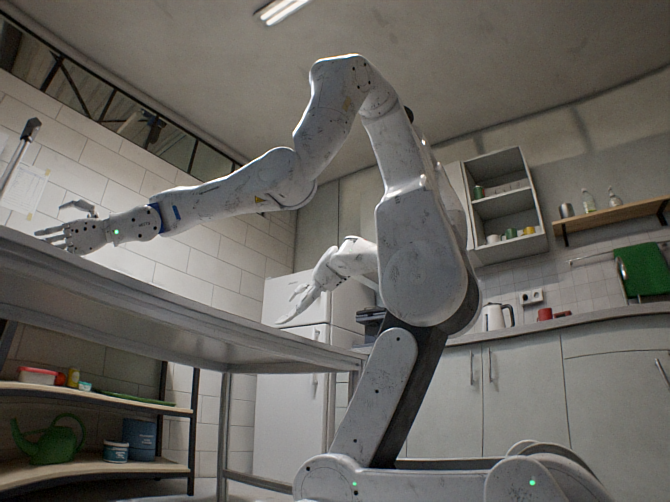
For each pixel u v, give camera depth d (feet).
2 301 3.139
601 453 3.973
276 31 6.648
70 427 4.872
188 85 7.981
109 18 6.053
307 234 11.572
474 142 8.998
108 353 6.328
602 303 5.951
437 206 2.194
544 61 6.605
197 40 6.750
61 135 6.184
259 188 2.159
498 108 8.166
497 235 7.285
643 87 6.653
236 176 2.285
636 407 3.922
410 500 1.648
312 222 11.615
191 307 2.695
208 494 5.828
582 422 4.202
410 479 1.697
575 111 7.391
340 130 2.193
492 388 5.214
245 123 9.338
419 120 8.959
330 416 6.909
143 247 7.512
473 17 5.936
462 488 1.535
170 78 7.714
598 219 6.170
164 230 2.572
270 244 10.835
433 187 2.575
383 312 7.397
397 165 2.646
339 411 6.729
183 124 9.014
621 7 5.624
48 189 5.857
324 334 7.344
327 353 4.075
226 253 9.431
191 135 9.306
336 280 3.781
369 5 5.978
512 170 7.952
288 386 7.429
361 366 4.644
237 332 3.115
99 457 5.172
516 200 7.240
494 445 4.843
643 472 3.745
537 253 7.118
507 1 5.552
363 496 1.791
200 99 8.454
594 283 6.161
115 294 2.247
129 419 5.799
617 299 5.795
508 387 5.059
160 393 6.901
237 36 6.732
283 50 7.131
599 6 5.585
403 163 2.623
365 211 9.094
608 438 3.980
